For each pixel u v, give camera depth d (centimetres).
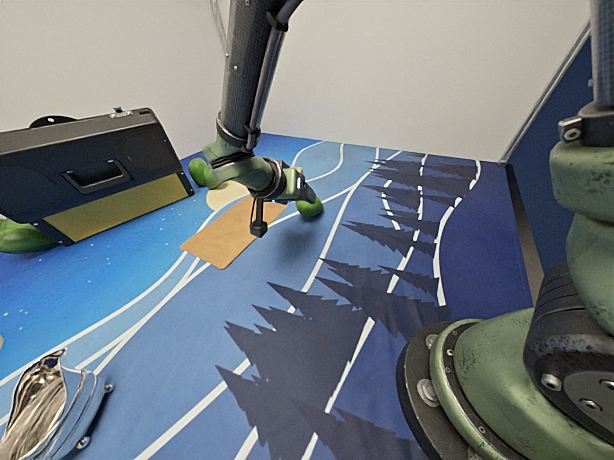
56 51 58.3
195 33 85.1
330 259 44.4
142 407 27.6
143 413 27.1
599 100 7.7
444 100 69.1
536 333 11.7
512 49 55.7
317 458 23.1
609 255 8.6
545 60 54.2
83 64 62.9
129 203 58.2
